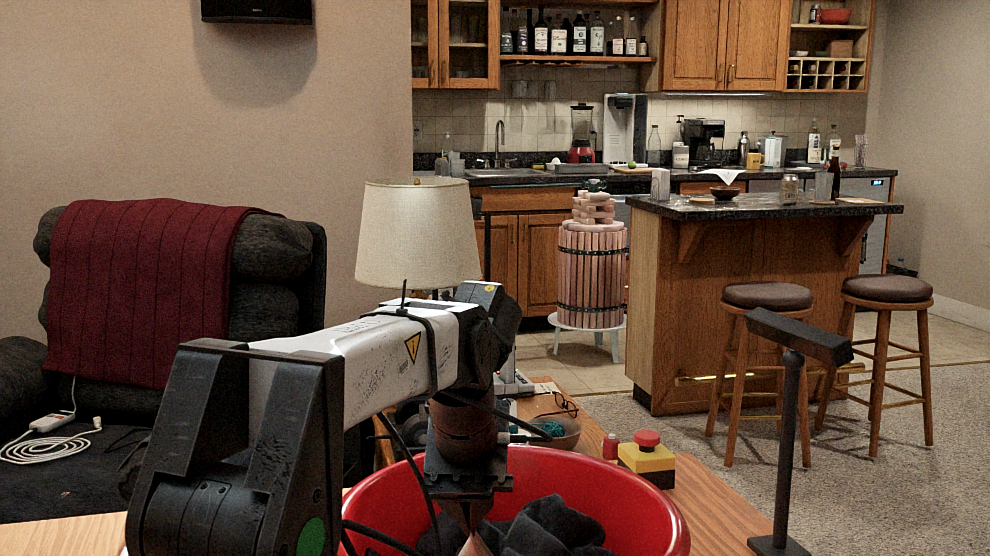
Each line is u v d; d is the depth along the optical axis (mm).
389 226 1912
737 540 1162
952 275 5316
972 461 3231
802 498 2926
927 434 3323
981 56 5022
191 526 418
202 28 2923
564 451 1106
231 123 3006
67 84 2857
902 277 3326
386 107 3125
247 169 3050
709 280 3608
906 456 3275
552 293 4924
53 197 2915
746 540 1163
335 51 3043
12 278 2934
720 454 3287
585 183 4344
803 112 5751
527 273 4862
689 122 5447
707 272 3598
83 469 1985
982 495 2953
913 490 2989
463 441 726
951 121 5267
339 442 448
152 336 2237
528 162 5344
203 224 2236
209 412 443
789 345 1064
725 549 1139
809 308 3069
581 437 1894
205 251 2199
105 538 1162
